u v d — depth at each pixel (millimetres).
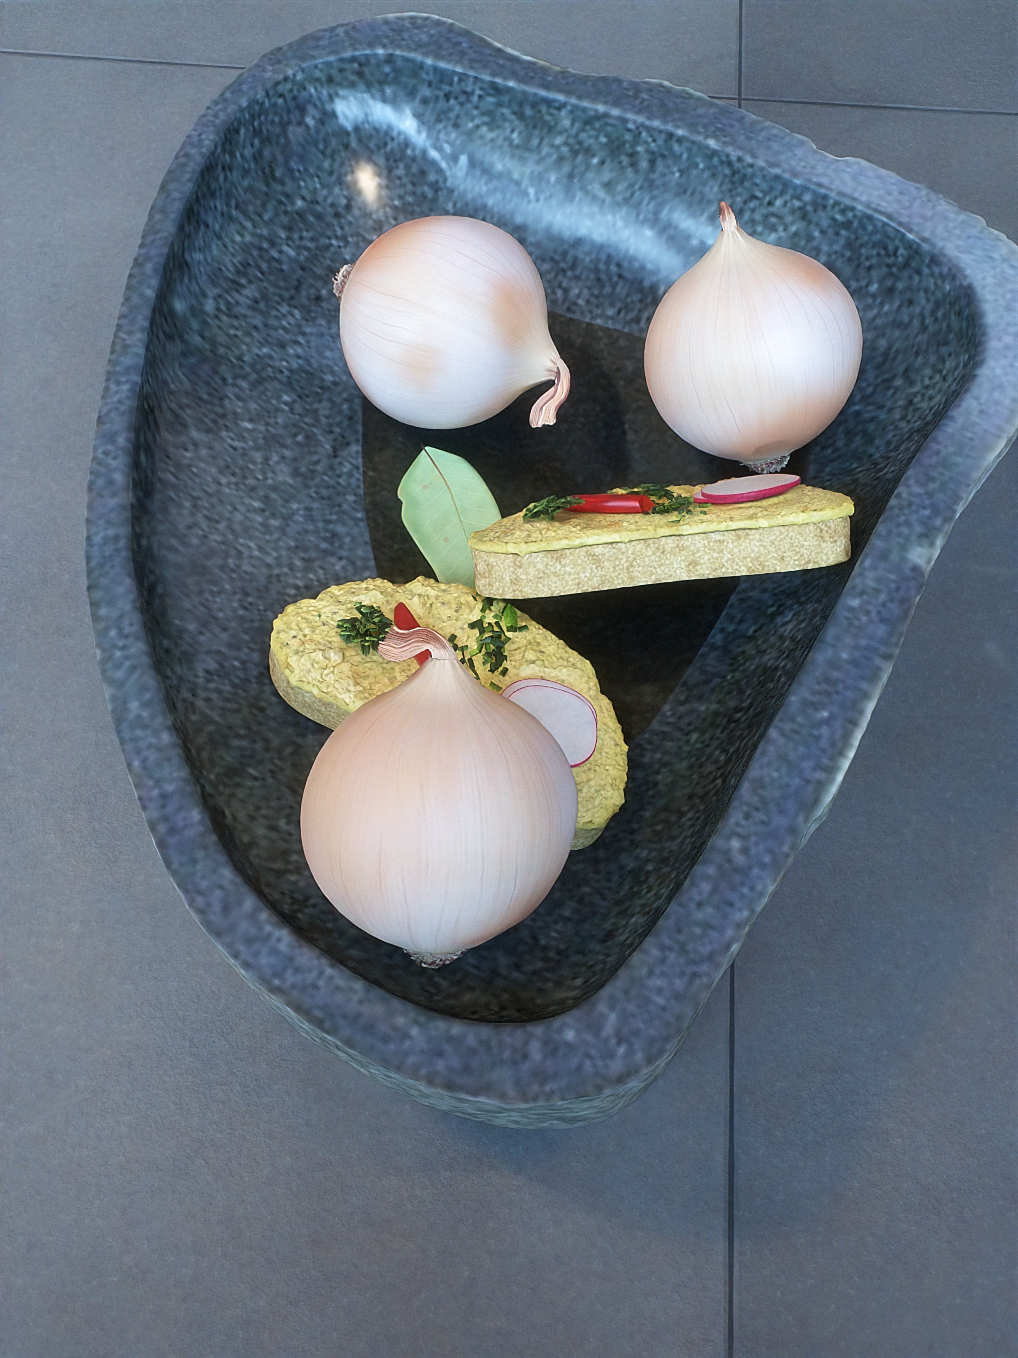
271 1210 450
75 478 583
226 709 427
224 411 492
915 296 497
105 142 674
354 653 430
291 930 367
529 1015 369
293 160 540
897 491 435
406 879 346
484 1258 444
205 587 452
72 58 701
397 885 347
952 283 482
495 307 464
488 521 501
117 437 444
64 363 611
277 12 718
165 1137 460
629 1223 449
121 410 450
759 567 433
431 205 553
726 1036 476
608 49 706
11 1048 474
